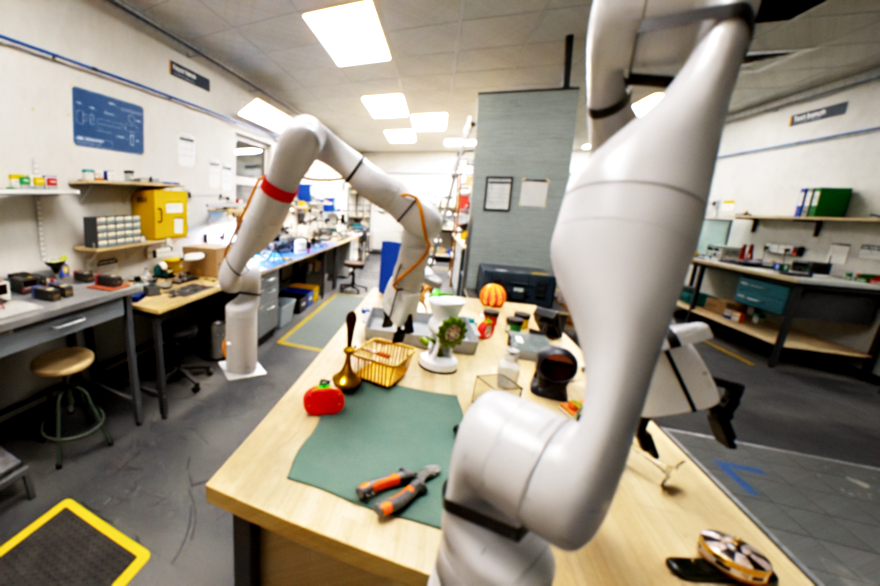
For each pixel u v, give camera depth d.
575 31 2.430
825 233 2.703
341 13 2.476
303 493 0.574
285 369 2.881
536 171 2.782
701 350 2.989
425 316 1.428
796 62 2.432
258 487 0.588
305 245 4.173
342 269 6.502
